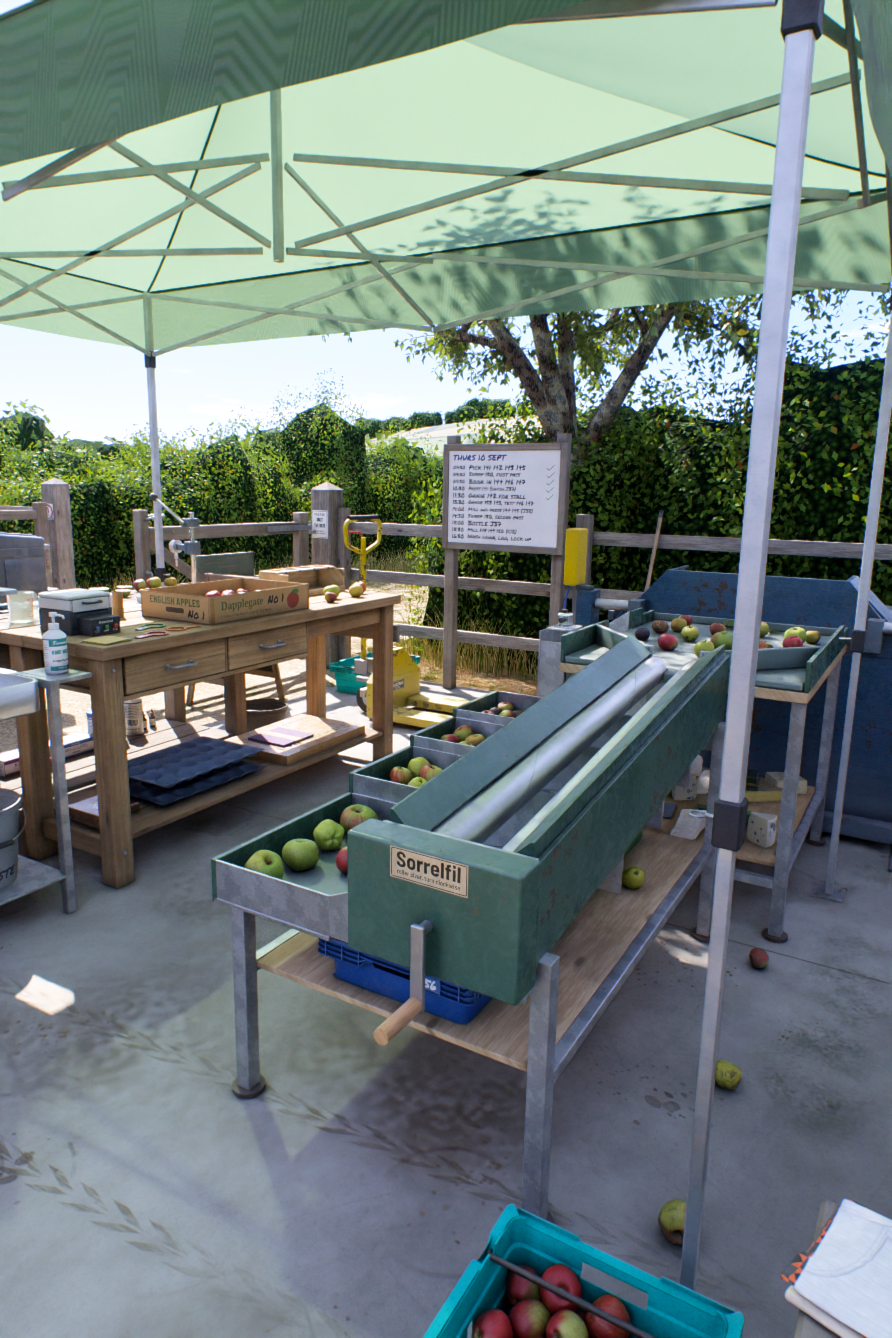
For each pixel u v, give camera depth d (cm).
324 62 141.3
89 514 988.6
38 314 383.1
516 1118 198.5
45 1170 181.3
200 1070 212.9
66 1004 238.8
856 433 535.6
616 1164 185.5
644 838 275.5
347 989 190.6
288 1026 230.7
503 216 314.8
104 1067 213.4
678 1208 165.1
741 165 271.1
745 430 564.6
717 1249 165.1
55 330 396.6
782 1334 148.7
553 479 546.4
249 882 189.1
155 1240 165.1
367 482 1467.7
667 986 252.2
